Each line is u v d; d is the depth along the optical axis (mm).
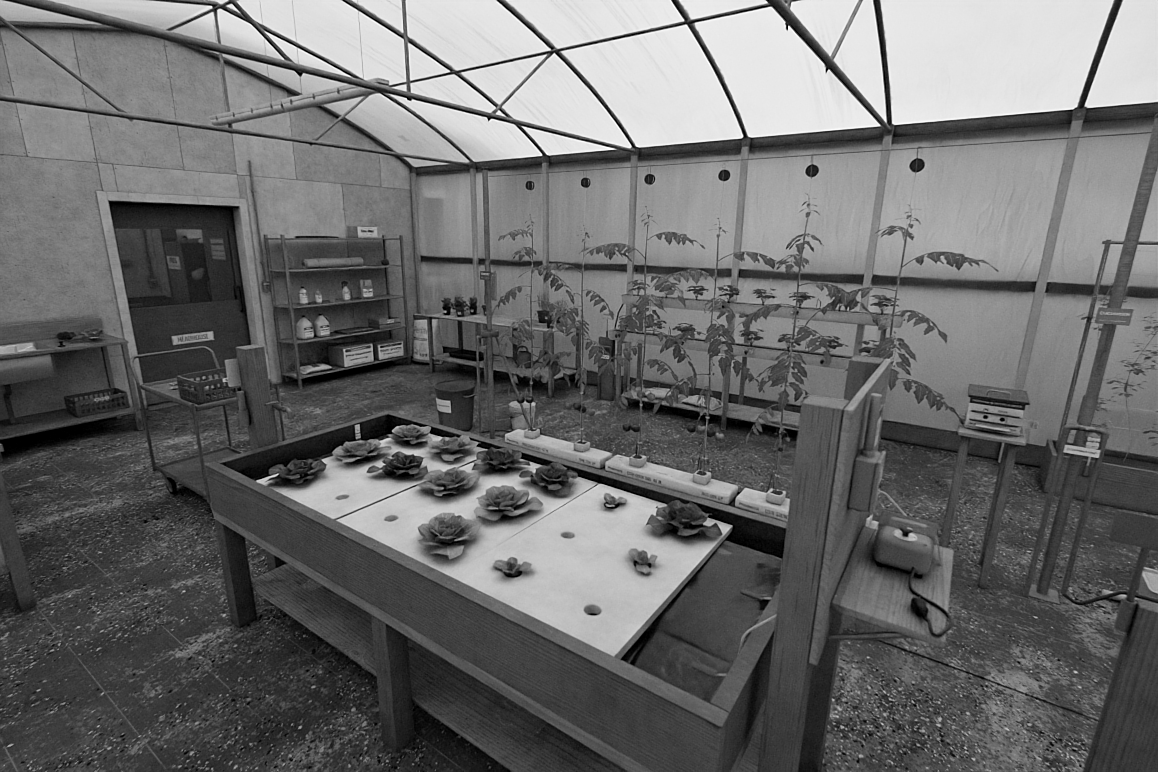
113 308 5588
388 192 7926
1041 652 2600
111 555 3305
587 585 1737
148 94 5551
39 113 4947
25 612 2806
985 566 3045
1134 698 1285
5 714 2215
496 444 2812
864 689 2377
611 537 2022
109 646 2582
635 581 1767
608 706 1391
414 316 8268
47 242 5119
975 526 3732
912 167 2964
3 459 4668
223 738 2119
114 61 5304
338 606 2589
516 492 2231
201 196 6059
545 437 4923
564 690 1472
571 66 5023
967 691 2372
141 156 5582
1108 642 2669
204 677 2408
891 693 2358
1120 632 2737
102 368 5591
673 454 4911
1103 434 2687
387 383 7138
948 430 5015
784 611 1287
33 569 3162
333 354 7389
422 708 2058
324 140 7063
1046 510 2875
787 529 1243
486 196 4666
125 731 2145
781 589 1280
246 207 6431
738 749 1386
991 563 3028
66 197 5177
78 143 5186
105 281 5504
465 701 2070
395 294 8288
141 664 2477
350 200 7475
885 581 1382
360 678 2411
